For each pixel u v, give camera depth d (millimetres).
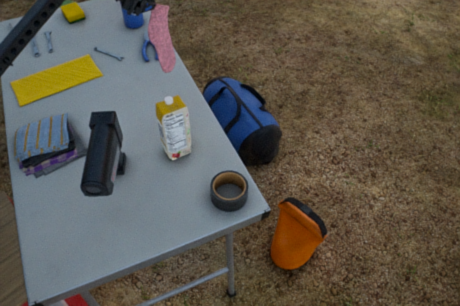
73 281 858
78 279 861
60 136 1093
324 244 1723
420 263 1671
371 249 1711
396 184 1943
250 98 2017
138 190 1021
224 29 2762
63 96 1240
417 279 1605
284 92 2353
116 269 881
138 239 931
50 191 1008
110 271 877
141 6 985
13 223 1115
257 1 3028
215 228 958
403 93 2390
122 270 886
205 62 2514
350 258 1682
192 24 2792
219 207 983
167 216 975
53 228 940
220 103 2010
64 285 851
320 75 2469
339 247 1715
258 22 2834
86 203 990
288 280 1612
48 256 893
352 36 2767
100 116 908
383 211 1840
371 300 1563
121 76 1310
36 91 1249
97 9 1579
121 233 940
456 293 1584
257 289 1584
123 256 902
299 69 2500
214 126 1175
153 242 928
